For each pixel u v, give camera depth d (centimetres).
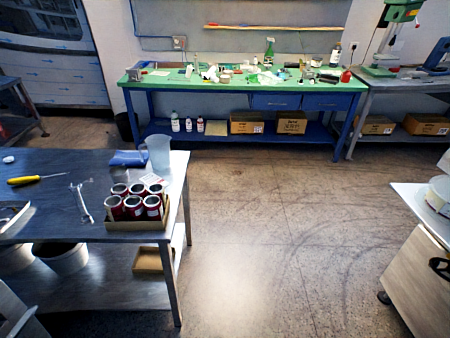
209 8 249.1
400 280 134.3
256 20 254.8
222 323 142.0
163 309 128.5
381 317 147.9
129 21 260.3
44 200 107.6
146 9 250.2
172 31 261.1
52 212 102.2
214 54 277.8
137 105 313.3
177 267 146.9
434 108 314.2
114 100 309.8
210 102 309.9
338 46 259.4
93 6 253.9
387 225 202.3
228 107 313.5
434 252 115.1
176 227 170.4
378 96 304.7
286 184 240.3
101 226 96.8
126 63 284.3
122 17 258.4
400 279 134.3
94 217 100.4
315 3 246.5
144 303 130.5
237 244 184.1
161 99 308.4
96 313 145.6
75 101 330.0
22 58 301.6
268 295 155.0
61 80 314.4
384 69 255.7
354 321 145.1
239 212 209.6
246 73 249.8
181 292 155.4
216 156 276.9
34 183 116.3
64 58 299.5
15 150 137.7
